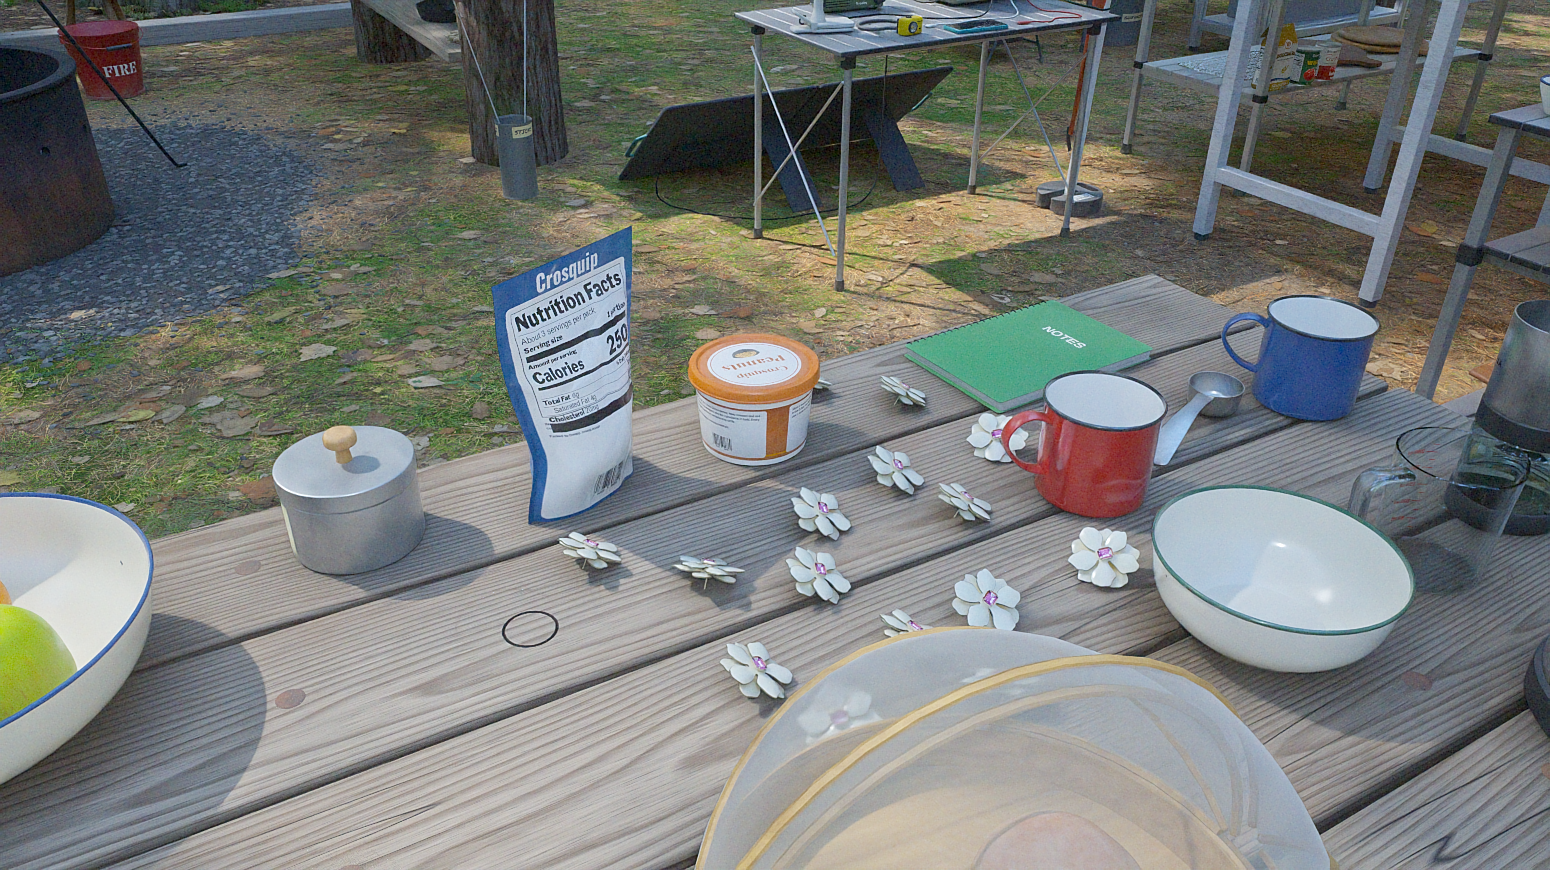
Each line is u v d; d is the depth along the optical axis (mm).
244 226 3421
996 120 4429
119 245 3289
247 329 2830
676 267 3174
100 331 2806
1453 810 624
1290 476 907
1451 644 739
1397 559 720
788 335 2820
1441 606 771
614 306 838
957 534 838
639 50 5381
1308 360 953
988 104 4624
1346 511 757
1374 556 741
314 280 3083
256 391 2557
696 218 3502
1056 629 749
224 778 637
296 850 596
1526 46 5574
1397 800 629
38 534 750
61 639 666
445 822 612
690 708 686
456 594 775
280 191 3679
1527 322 830
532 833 607
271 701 688
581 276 808
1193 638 742
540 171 3877
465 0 3691
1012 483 896
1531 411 800
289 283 3069
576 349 809
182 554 811
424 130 4265
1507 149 1924
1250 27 3077
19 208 3072
